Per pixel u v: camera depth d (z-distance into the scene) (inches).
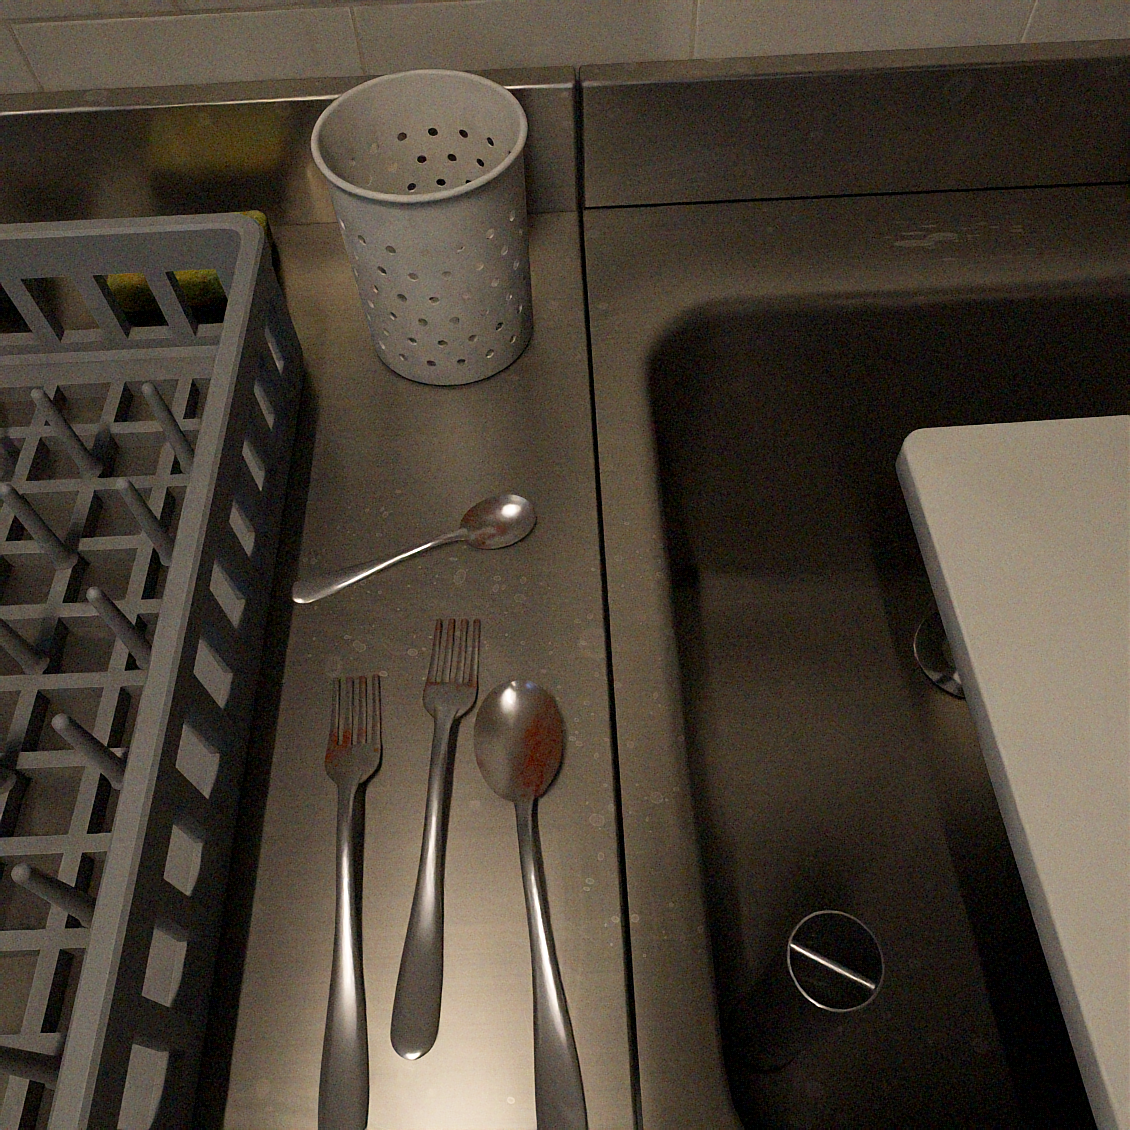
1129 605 18.30
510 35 23.12
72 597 19.85
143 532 20.31
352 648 19.22
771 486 30.22
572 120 23.98
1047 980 26.41
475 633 19.18
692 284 24.48
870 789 29.45
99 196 25.32
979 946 26.94
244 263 19.51
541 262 25.10
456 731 18.21
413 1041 15.25
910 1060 25.46
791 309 24.33
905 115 24.16
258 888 16.76
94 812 17.20
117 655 18.76
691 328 24.38
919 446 20.48
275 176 25.01
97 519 21.04
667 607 19.56
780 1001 18.90
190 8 22.34
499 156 21.49
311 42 23.09
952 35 23.47
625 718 18.24
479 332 21.65
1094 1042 14.40
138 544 20.15
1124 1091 14.04
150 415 22.69
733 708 30.96
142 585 19.60
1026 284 24.18
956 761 29.86
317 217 26.09
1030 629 18.09
